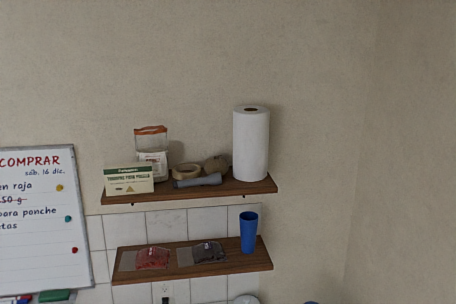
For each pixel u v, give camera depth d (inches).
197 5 46.86
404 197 47.33
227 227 58.68
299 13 49.03
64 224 54.06
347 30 50.75
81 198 53.28
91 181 52.89
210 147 53.74
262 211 58.79
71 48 46.45
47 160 50.42
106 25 46.12
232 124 53.02
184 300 62.44
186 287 61.56
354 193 60.16
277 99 52.71
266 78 51.42
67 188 52.22
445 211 40.33
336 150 56.94
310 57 51.30
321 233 61.97
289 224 60.40
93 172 52.47
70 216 53.66
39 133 49.50
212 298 63.16
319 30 50.19
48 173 51.07
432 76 41.17
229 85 51.00
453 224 39.28
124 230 56.20
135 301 61.04
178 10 46.73
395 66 47.69
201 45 48.62
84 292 58.99
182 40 48.05
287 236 61.17
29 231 53.64
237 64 50.16
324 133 55.64
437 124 40.81
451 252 39.78
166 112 51.02
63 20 45.23
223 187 48.65
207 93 50.94
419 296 45.46
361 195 58.08
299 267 63.79
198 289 62.07
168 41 47.84
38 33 45.32
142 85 49.29
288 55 50.75
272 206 58.74
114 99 49.39
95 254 56.90
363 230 58.06
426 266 43.89
